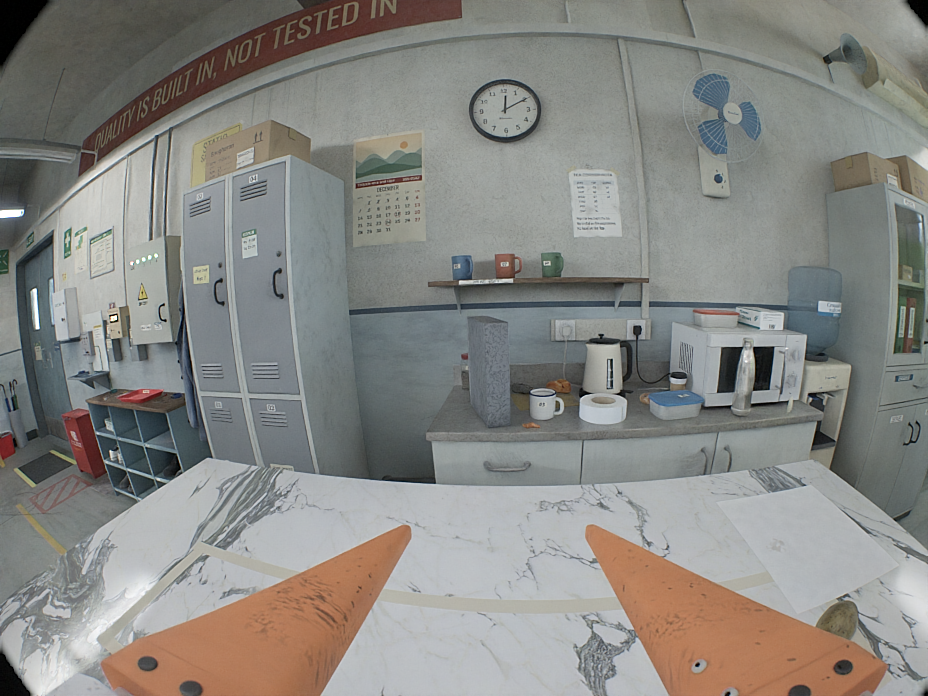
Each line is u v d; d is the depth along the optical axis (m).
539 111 1.339
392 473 1.798
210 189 1.131
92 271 1.811
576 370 1.565
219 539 0.622
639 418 1.137
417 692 0.349
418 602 0.518
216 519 0.690
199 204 1.147
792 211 1.307
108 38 0.977
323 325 1.401
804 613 0.343
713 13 1.111
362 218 1.551
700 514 0.673
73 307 1.857
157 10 1.035
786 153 1.244
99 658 0.232
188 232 1.178
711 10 1.108
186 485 0.817
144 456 1.906
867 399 1.078
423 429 1.727
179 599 0.431
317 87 1.431
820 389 1.128
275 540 0.650
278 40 1.372
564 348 1.580
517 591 0.539
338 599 0.080
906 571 0.286
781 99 1.175
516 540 0.676
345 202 1.545
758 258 1.386
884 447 1.040
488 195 1.480
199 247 1.185
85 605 0.316
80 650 0.220
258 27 1.354
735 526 0.606
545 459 1.128
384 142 1.467
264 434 1.313
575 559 0.604
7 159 1.198
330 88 1.428
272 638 0.056
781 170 1.271
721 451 1.061
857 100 1.019
